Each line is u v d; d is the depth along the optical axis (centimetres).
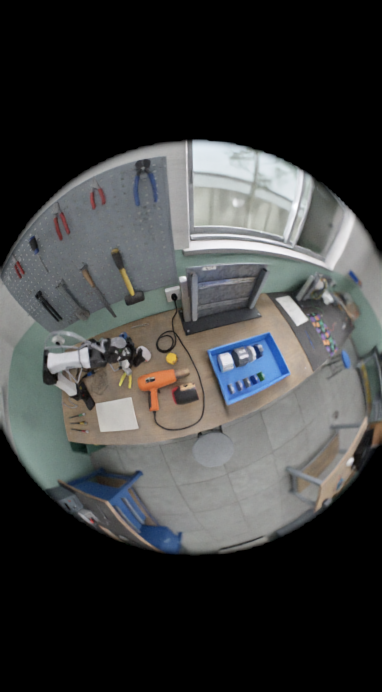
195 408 57.3
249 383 56.4
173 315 80.9
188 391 52.2
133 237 34.8
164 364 67.0
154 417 52.5
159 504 67.3
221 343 72.0
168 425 53.6
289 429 109.5
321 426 101.0
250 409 56.1
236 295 68.9
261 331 75.5
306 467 66.5
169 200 25.1
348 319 88.7
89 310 56.6
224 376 63.5
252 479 84.6
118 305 66.0
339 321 84.5
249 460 98.3
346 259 48.8
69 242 20.5
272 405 125.7
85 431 46.4
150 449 106.7
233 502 68.4
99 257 35.3
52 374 26.3
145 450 105.7
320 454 68.7
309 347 70.3
